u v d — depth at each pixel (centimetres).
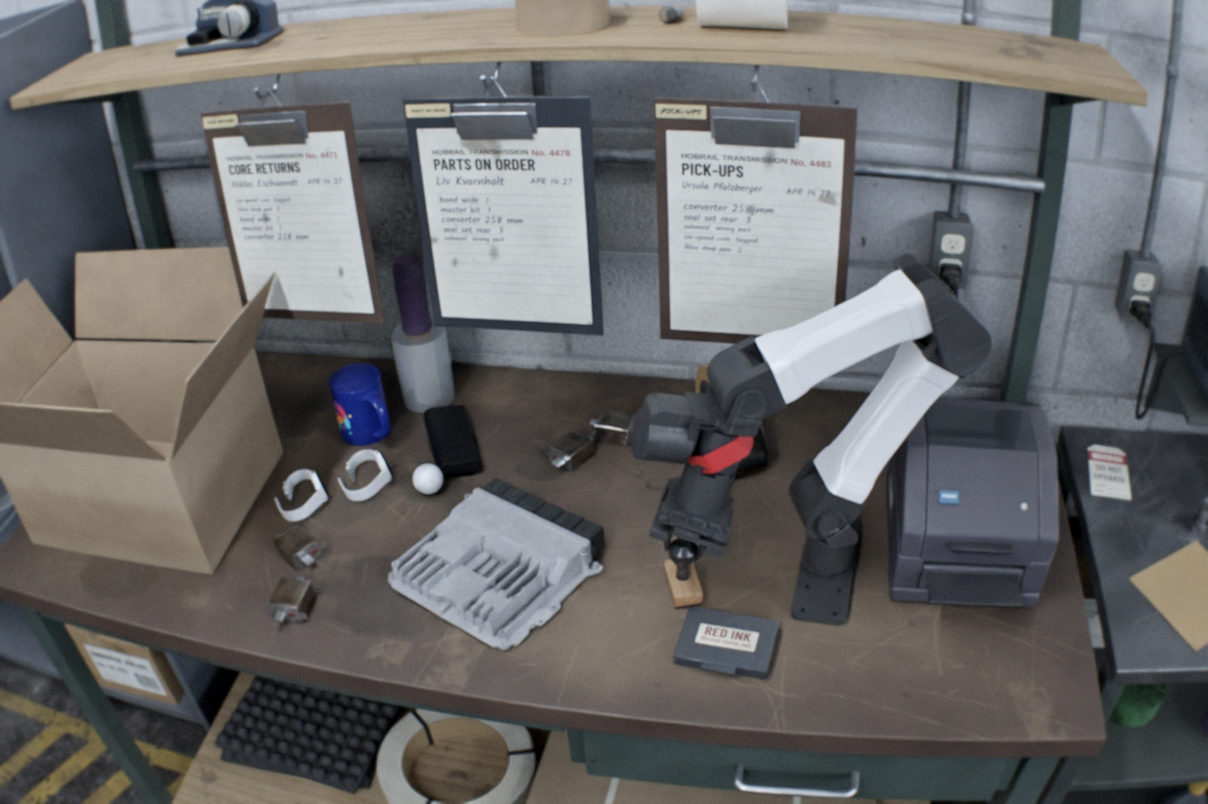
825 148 107.1
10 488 126.4
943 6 120.7
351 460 144.6
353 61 113.6
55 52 137.2
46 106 137.8
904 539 111.8
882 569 123.3
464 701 111.2
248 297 134.9
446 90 142.5
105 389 148.9
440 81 141.8
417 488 139.2
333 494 141.6
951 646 111.3
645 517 134.7
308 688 188.6
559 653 115.3
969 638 112.0
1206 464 140.0
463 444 146.1
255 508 139.4
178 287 140.1
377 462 141.8
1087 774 127.2
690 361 161.4
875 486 137.0
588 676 112.1
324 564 129.3
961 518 110.7
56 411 106.1
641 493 138.9
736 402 102.2
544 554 123.7
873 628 115.1
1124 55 117.1
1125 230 131.9
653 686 110.3
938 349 103.2
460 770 176.7
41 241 142.0
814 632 115.4
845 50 103.4
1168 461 141.7
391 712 182.9
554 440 150.0
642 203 147.1
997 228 137.2
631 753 113.4
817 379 104.1
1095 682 103.2
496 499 132.6
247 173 123.3
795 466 141.8
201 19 126.4
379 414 145.7
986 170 132.5
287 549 127.6
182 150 156.6
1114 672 109.6
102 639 194.7
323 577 127.2
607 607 121.2
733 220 114.5
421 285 148.1
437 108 113.4
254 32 126.5
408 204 154.9
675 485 115.3
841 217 111.5
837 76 129.9
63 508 126.3
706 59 105.8
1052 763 104.2
